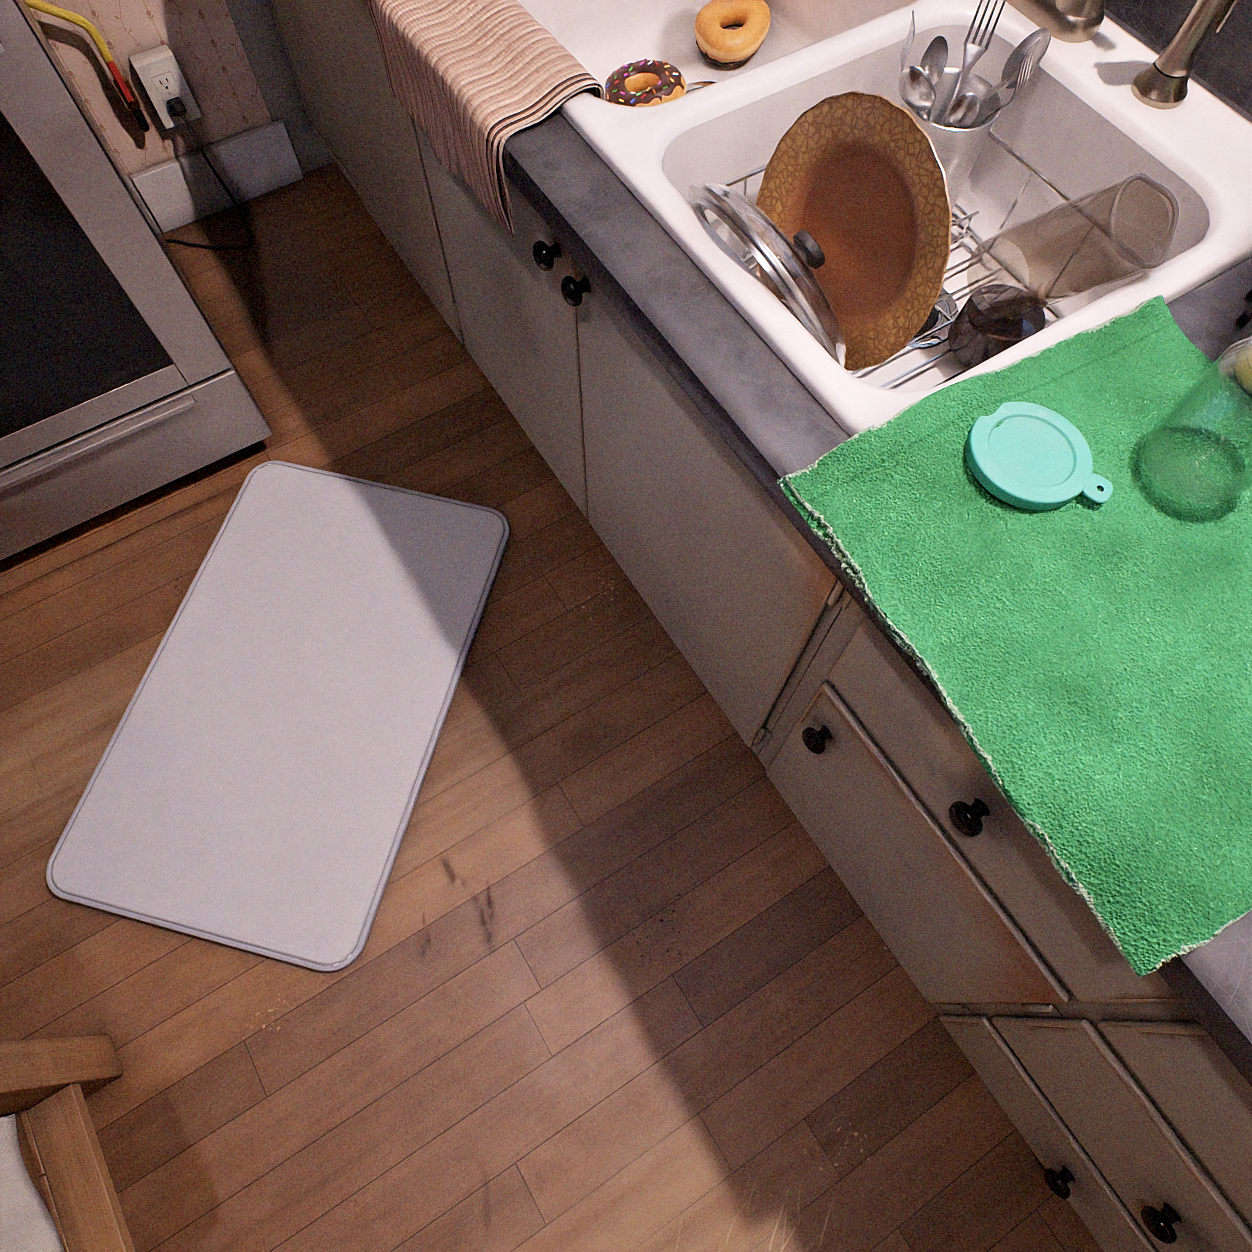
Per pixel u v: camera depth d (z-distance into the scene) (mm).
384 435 1594
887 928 1104
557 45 827
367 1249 1081
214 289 1737
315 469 1542
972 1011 1013
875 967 1226
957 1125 1146
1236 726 563
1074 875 530
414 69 888
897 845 933
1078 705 566
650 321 714
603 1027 1190
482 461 1574
